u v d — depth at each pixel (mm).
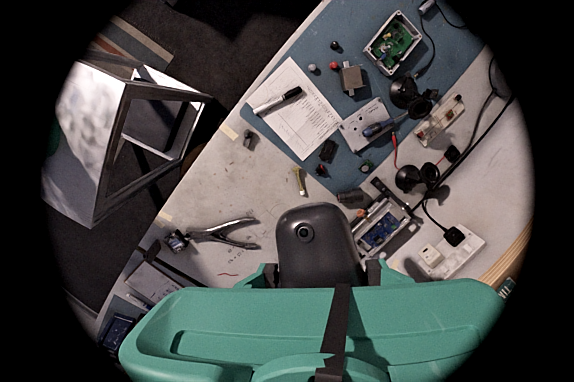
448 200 599
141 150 1377
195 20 1136
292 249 160
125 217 1538
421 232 612
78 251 1616
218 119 1351
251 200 616
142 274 678
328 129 559
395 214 670
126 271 675
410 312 98
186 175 576
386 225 554
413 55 505
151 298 718
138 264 668
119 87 461
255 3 1131
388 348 84
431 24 478
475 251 441
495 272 233
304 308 112
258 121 539
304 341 94
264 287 169
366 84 526
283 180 602
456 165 646
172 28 1139
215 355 90
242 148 562
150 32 1132
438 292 108
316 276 151
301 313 109
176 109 1079
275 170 590
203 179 584
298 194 621
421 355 77
